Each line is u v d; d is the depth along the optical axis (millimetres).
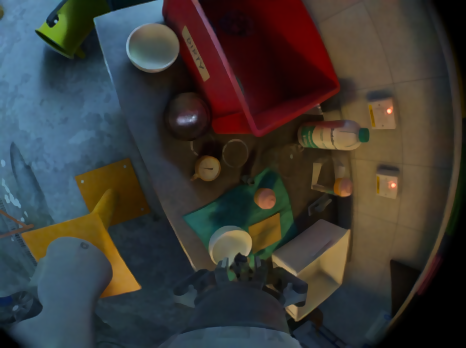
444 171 208
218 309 91
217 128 473
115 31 429
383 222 456
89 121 1215
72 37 890
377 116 397
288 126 577
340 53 469
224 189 521
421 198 294
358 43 391
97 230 491
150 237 1346
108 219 842
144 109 458
